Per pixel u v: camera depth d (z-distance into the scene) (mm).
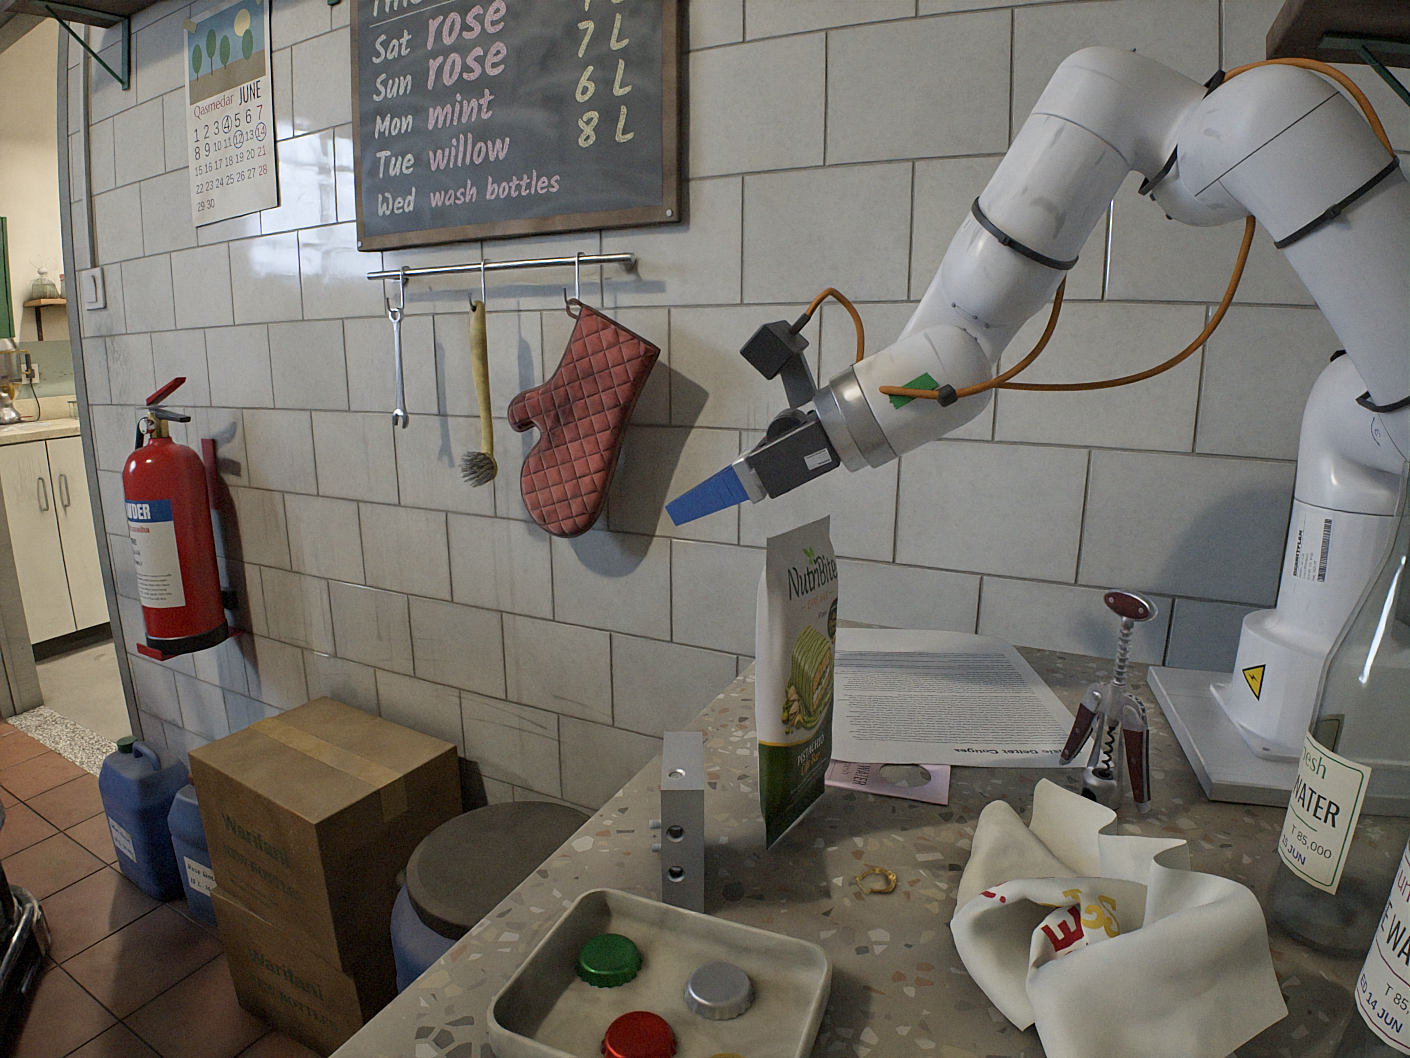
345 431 1273
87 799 1907
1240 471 739
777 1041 315
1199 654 787
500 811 1111
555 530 1035
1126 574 806
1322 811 341
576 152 970
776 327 557
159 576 1342
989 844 420
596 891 385
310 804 1071
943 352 529
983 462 848
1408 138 612
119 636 1770
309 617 1412
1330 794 337
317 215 1210
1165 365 550
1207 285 720
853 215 856
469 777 1306
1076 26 721
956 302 543
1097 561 816
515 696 1221
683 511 628
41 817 1810
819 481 934
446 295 1125
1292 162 371
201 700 1652
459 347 1133
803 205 878
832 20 821
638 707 1120
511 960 365
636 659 1105
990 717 616
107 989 1289
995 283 505
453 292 1119
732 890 418
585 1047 311
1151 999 289
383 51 1072
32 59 2846
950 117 792
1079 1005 293
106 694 2538
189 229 1365
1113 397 779
